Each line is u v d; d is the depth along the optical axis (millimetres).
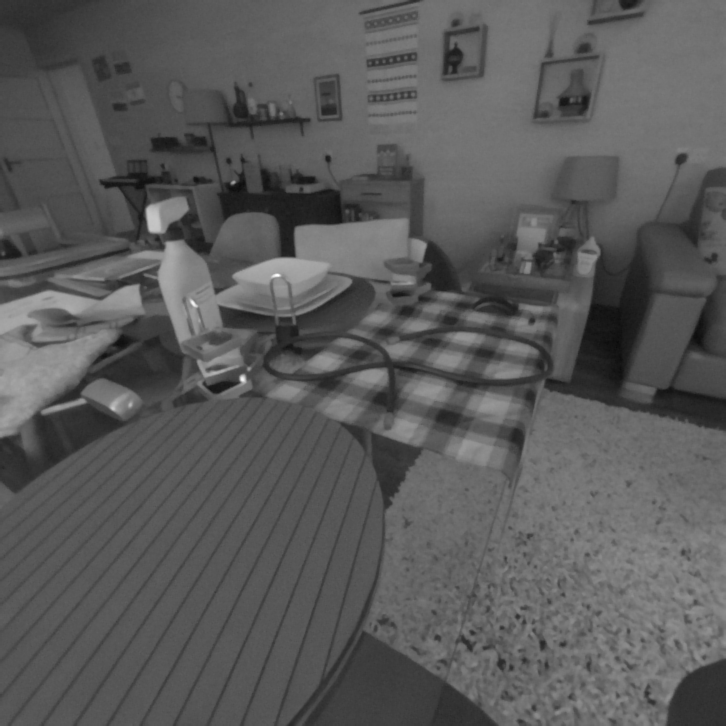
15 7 3714
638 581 982
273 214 3194
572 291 1672
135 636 274
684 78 1965
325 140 3103
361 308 831
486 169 2611
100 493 390
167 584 306
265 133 3355
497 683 816
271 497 377
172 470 416
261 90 3189
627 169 2240
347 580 303
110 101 4146
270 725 229
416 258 1291
